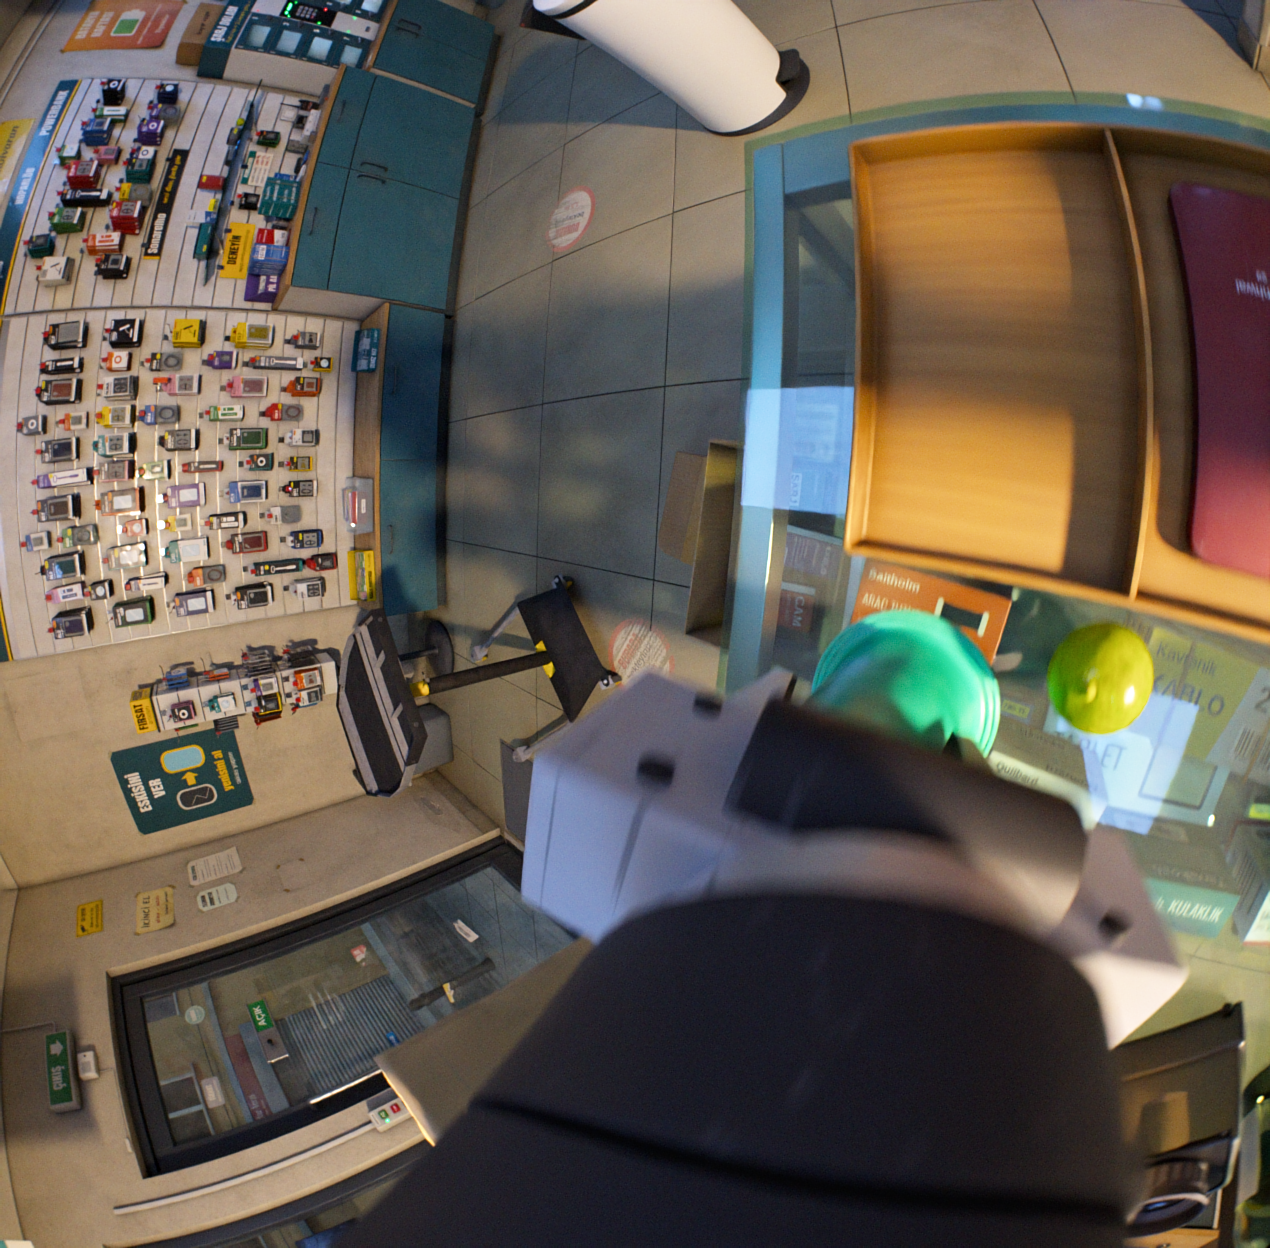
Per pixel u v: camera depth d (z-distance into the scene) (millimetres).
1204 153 53
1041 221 124
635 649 1647
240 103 1163
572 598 1829
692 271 1269
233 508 1873
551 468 1812
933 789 64
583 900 80
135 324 1236
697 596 924
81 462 1276
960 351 165
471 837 2432
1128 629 124
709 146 1125
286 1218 495
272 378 1858
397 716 1315
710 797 74
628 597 1635
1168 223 84
